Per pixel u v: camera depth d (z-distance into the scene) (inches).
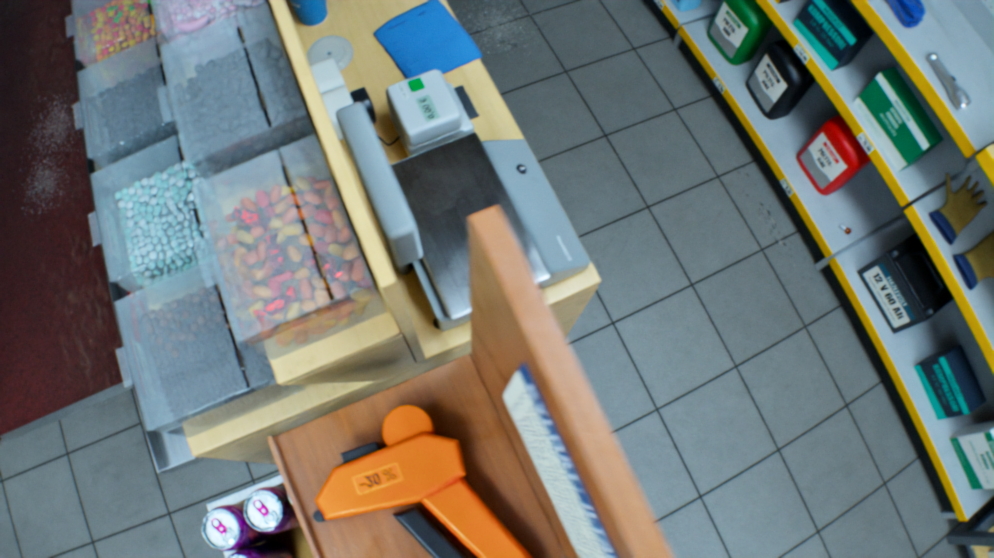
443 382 26.51
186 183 38.57
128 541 64.36
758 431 71.49
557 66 88.46
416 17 46.61
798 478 69.52
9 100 85.13
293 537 35.73
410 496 23.44
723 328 75.86
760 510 68.20
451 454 24.06
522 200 38.50
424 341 38.48
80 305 74.10
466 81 45.08
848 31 60.98
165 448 37.36
